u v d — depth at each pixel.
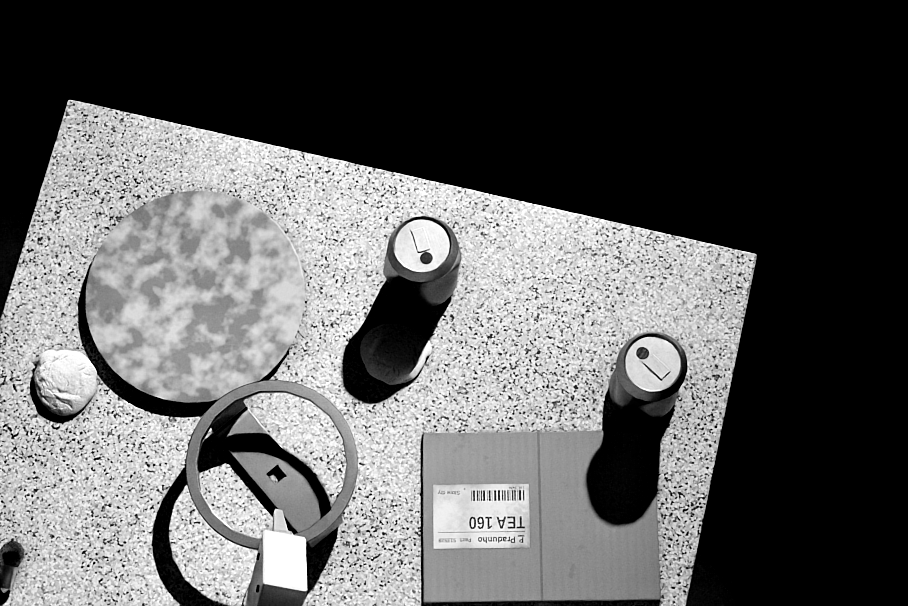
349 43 2.813
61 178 1.976
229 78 2.798
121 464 1.897
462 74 2.799
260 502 1.887
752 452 2.650
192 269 1.943
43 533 1.880
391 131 2.776
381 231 1.959
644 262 1.949
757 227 2.736
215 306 1.933
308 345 1.928
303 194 1.970
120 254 1.944
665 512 1.882
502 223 1.961
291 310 1.926
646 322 1.933
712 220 2.739
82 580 1.868
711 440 1.901
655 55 2.805
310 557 1.872
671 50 2.807
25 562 1.873
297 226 1.961
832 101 2.785
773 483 2.639
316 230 1.960
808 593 2.599
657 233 1.957
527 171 2.759
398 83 2.796
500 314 1.936
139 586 1.866
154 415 1.910
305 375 1.920
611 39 2.812
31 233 1.961
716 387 1.915
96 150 1.984
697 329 1.930
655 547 1.866
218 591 1.864
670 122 2.778
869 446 2.652
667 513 1.882
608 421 1.906
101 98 2.792
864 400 2.669
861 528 2.622
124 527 1.881
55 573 1.870
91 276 1.934
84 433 1.906
